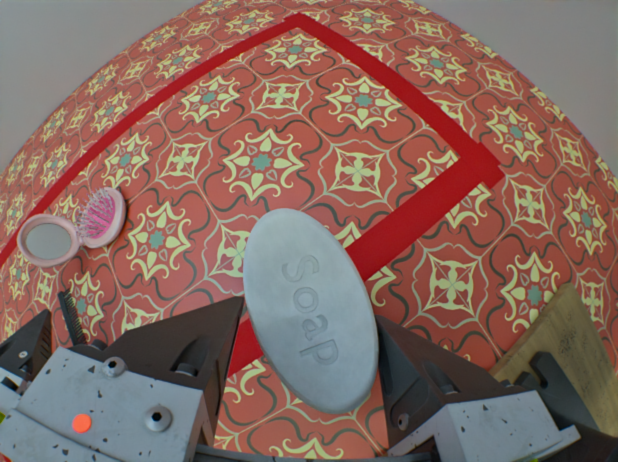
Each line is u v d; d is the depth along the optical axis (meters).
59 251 0.210
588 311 0.161
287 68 0.271
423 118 0.232
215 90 0.277
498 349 0.171
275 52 0.283
